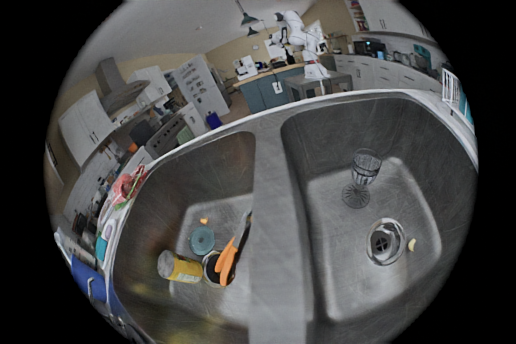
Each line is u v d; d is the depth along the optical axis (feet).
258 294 0.229
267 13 6.804
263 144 0.652
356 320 0.257
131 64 3.954
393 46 2.083
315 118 0.799
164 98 7.595
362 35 3.612
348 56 4.720
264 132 0.733
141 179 1.085
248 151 0.971
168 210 1.204
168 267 0.654
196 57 8.101
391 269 0.409
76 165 1.431
